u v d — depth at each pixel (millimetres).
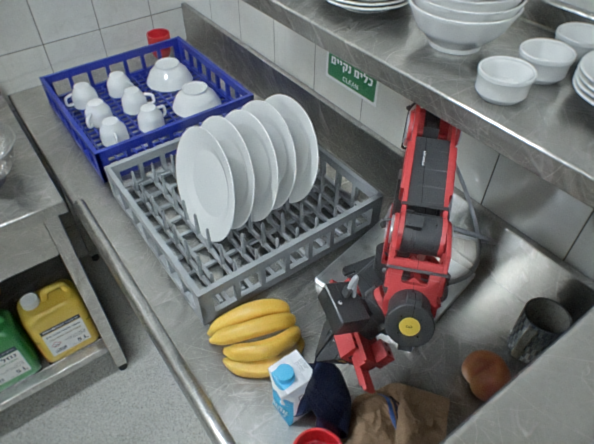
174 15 1906
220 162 1081
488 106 626
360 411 884
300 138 1191
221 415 901
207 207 1181
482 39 680
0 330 1518
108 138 1443
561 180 558
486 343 1001
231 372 961
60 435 1732
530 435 317
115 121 1442
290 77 1473
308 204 1262
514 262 1043
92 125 1522
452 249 1181
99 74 1798
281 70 1504
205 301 992
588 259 926
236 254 1177
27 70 1706
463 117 636
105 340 1732
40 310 1569
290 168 1139
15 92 1724
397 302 633
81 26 1727
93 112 1508
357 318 667
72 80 1645
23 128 1813
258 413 903
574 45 674
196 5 1842
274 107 1228
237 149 1122
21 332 1609
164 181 1265
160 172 1363
